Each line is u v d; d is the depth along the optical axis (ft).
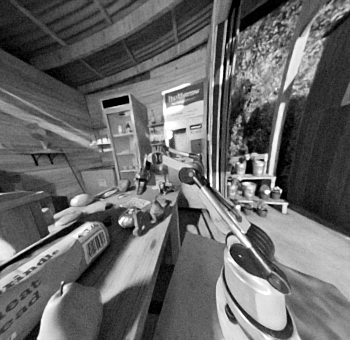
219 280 1.112
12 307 0.669
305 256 3.912
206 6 5.592
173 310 1.082
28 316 0.718
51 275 0.780
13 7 5.128
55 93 7.248
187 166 1.023
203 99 5.049
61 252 0.844
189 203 6.189
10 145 5.657
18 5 4.942
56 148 6.985
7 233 1.237
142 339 2.106
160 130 7.845
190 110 5.267
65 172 7.297
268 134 8.199
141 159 6.634
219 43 4.136
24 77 6.303
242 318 0.797
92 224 1.069
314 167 5.689
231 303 0.851
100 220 1.687
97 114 8.874
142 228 1.383
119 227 1.468
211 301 1.113
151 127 7.861
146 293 0.790
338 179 5.021
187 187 6.011
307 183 5.982
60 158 7.115
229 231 0.837
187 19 5.807
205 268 1.356
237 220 0.797
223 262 1.408
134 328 0.674
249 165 9.115
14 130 5.806
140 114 6.747
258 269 0.679
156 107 7.584
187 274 1.314
